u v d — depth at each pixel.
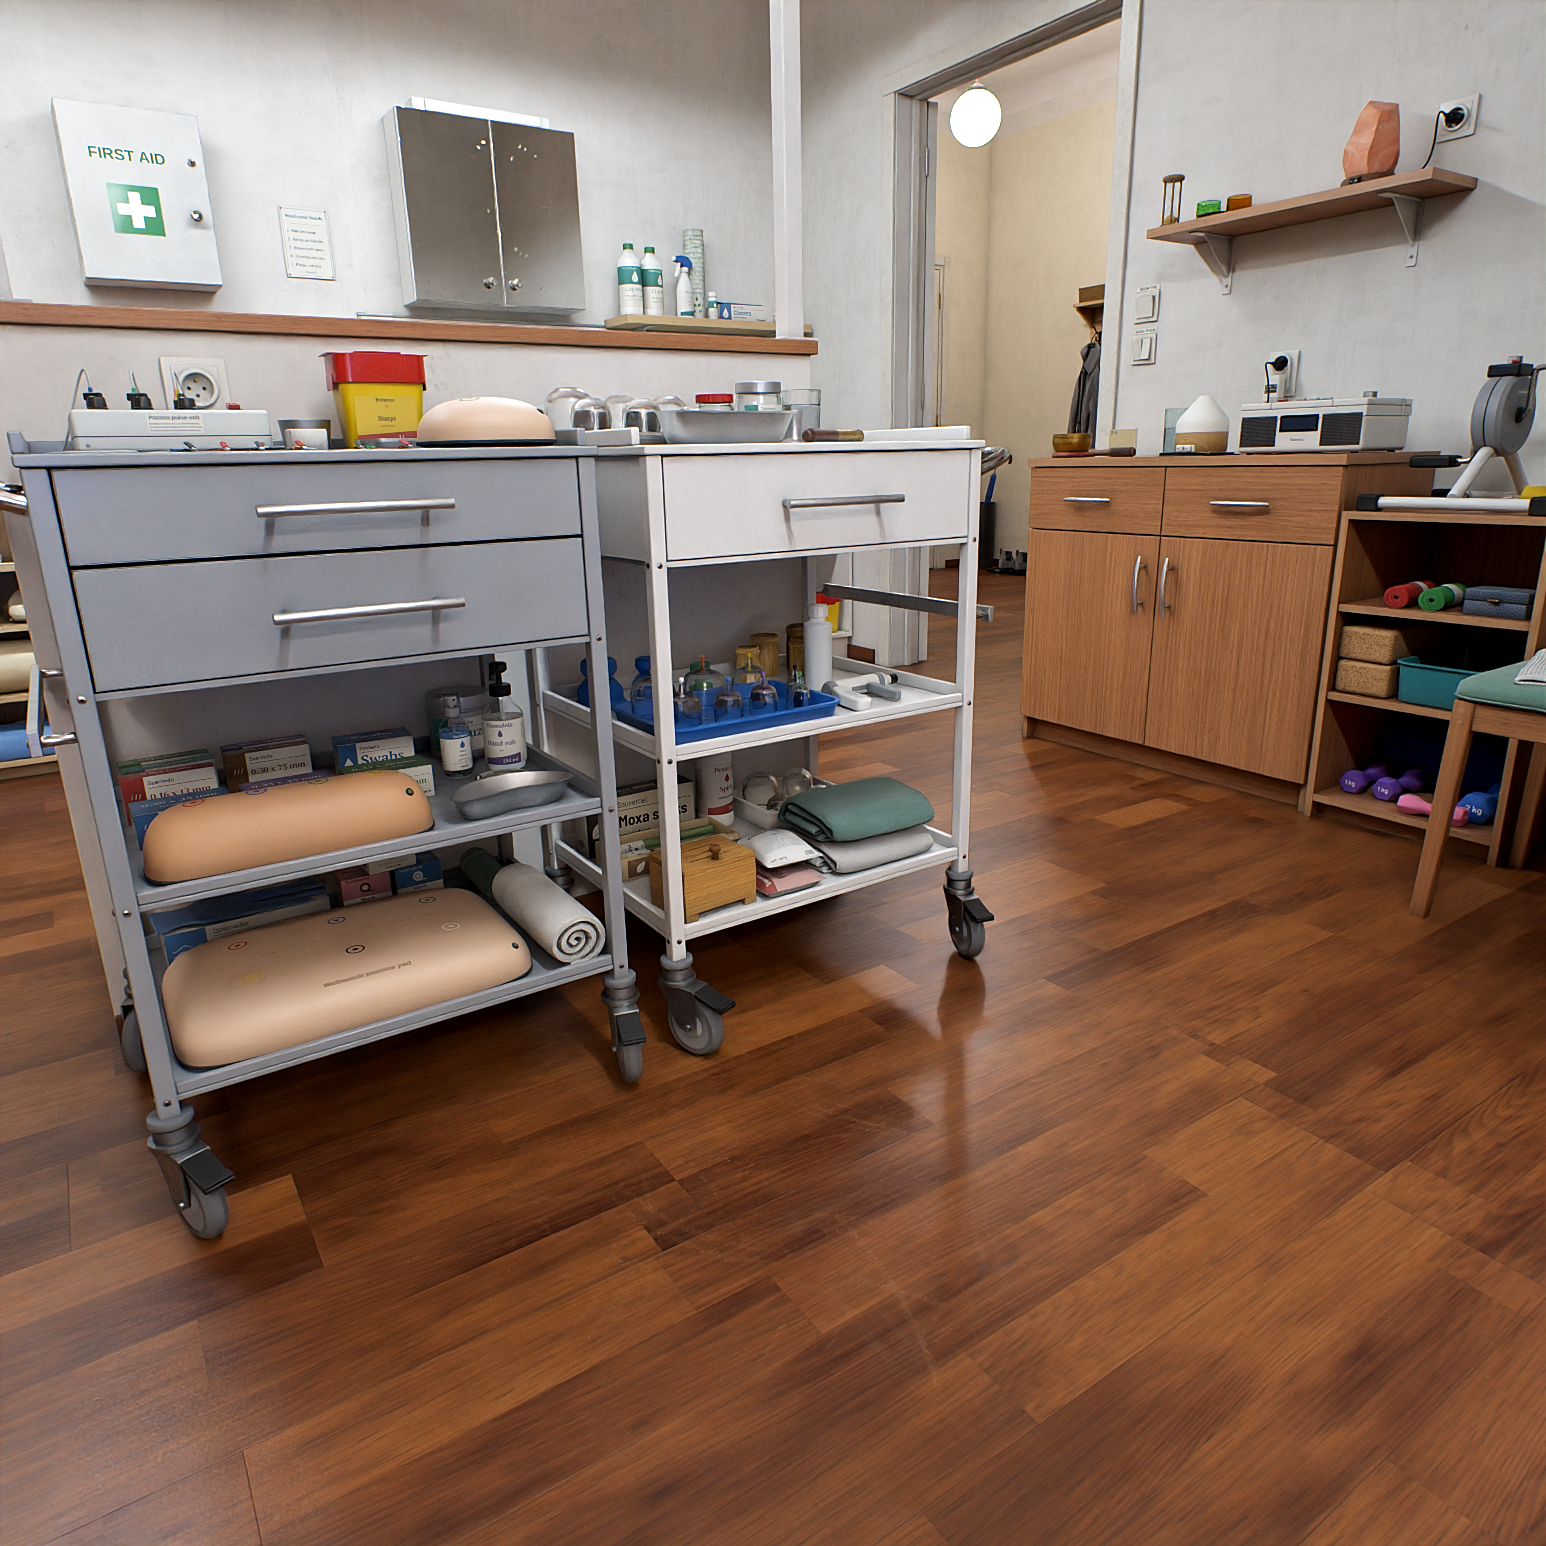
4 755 2.984
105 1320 1.086
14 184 3.009
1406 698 2.265
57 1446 0.947
